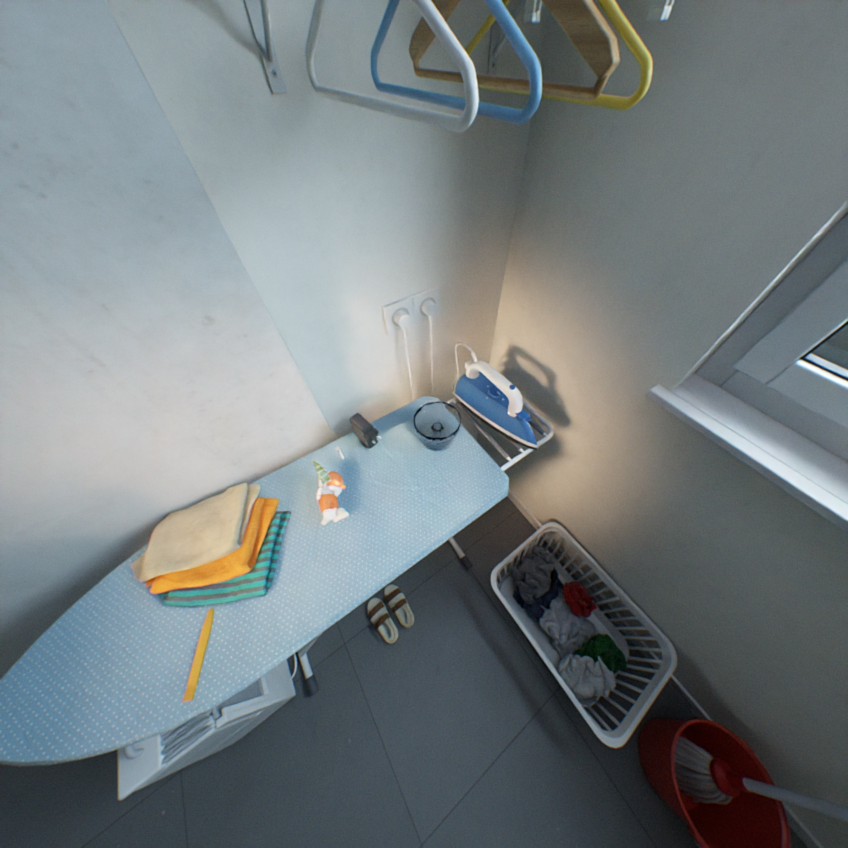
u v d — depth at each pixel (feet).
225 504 2.188
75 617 1.784
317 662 3.853
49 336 1.269
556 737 3.449
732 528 2.182
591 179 1.913
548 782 3.241
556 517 4.236
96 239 1.168
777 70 1.186
